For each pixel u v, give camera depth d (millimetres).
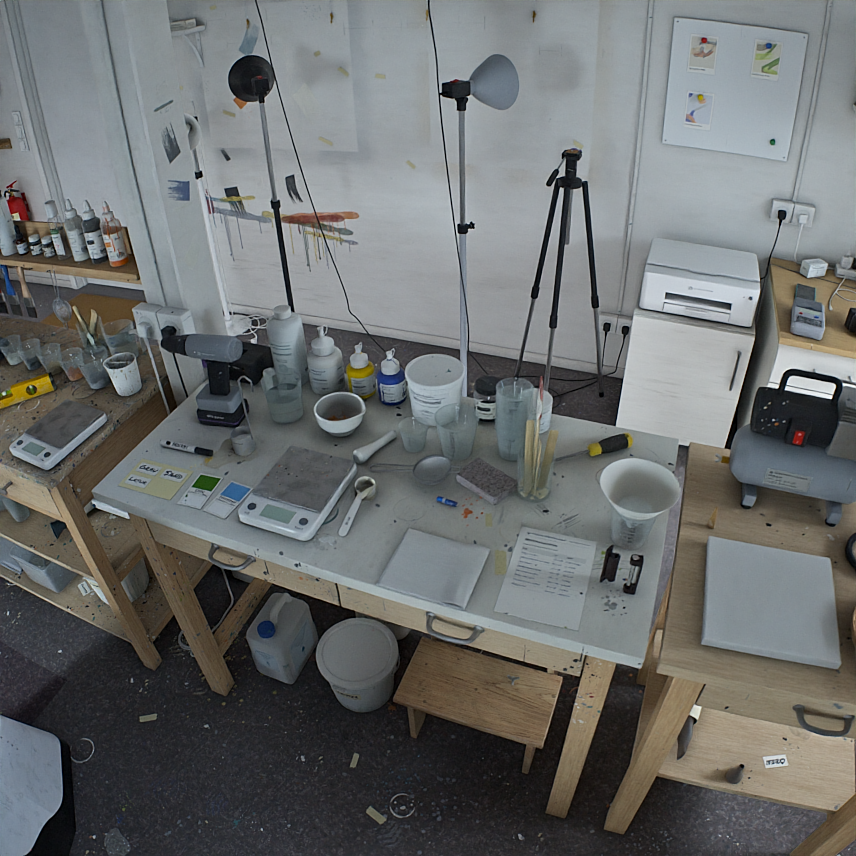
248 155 3252
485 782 1715
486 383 1524
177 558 1608
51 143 3770
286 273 2944
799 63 2137
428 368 1534
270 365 1750
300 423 1579
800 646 1014
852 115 2173
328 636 1894
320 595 1363
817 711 1035
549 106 2607
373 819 1638
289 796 1689
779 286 2393
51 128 3698
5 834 1269
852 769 1365
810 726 1008
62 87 3485
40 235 1862
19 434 1631
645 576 1182
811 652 1003
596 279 2984
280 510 1311
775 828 1532
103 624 1975
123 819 1608
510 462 1445
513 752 1783
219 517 1337
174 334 1621
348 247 3368
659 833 1563
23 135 3699
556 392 3141
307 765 1765
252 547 1273
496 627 1133
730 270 2386
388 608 1297
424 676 1723
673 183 2604
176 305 1628
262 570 1392
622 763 1734
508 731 1586
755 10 2099
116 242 1655
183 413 1628
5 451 1575
